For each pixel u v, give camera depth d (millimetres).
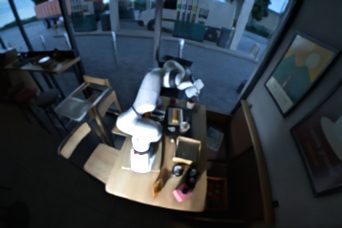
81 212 1049
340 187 245
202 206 696
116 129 1343
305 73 535
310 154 442
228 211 959
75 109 1070
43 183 1133
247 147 1004
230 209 971
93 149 1591
